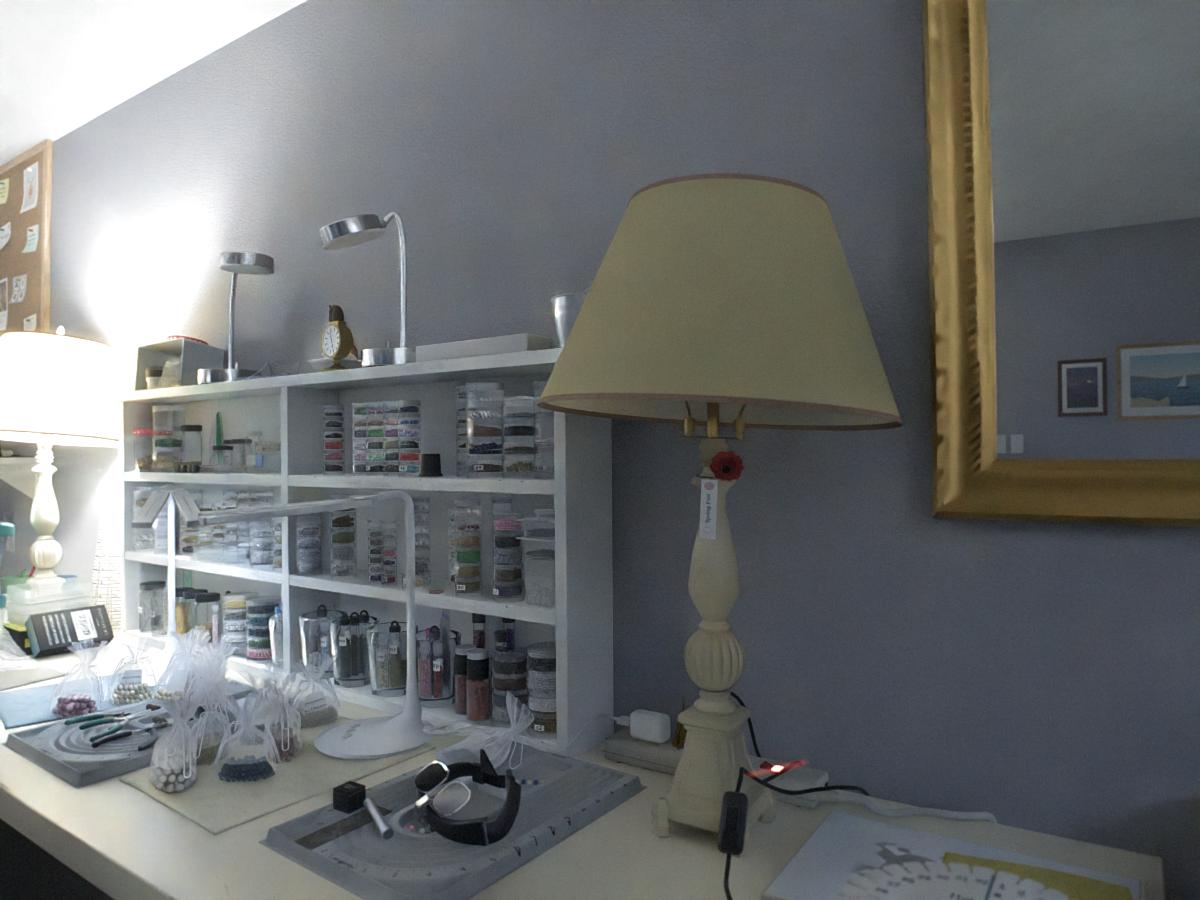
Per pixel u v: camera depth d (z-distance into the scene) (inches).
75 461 79.76
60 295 81.95
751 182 27.90
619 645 42.83
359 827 30.61
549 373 44.54
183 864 28.64
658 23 41.46
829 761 36.38
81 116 78.55
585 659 40.01
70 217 80.75
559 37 45.11
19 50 74.99
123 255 74.06
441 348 44.57
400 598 45.41
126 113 74.07
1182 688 28.83
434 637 45.54
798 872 27.44
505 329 47.33
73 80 75.08
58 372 61.95
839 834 30.16
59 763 36.71
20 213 87.24
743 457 38.82
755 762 35.53
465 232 49.16
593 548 40.70
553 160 45.33
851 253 35.85
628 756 37.97
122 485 63.98
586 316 29.36
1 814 35.03
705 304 26.17
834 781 36.25
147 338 71.35
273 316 60.39
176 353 65.62
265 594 59.72
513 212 47.00
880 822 31.07
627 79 42.54
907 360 34.49
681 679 40.72
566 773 35.89
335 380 48.54
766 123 38.11
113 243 75.24
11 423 59.04
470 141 48.95
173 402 66.19
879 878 18.29
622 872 28.28
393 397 51.70
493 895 26.81
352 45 55.34
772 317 25.94
